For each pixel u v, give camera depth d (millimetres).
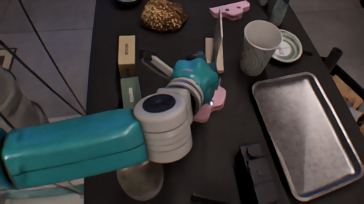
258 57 540
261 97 552
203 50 640
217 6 760
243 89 569
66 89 1356
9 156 245
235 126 504
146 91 545
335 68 1020
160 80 568
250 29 579
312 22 1928
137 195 358
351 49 1755
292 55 636
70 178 271
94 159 277
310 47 674
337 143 479
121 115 315
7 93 565
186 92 366
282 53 641
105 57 597
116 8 717
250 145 423
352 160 446
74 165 270
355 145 479
